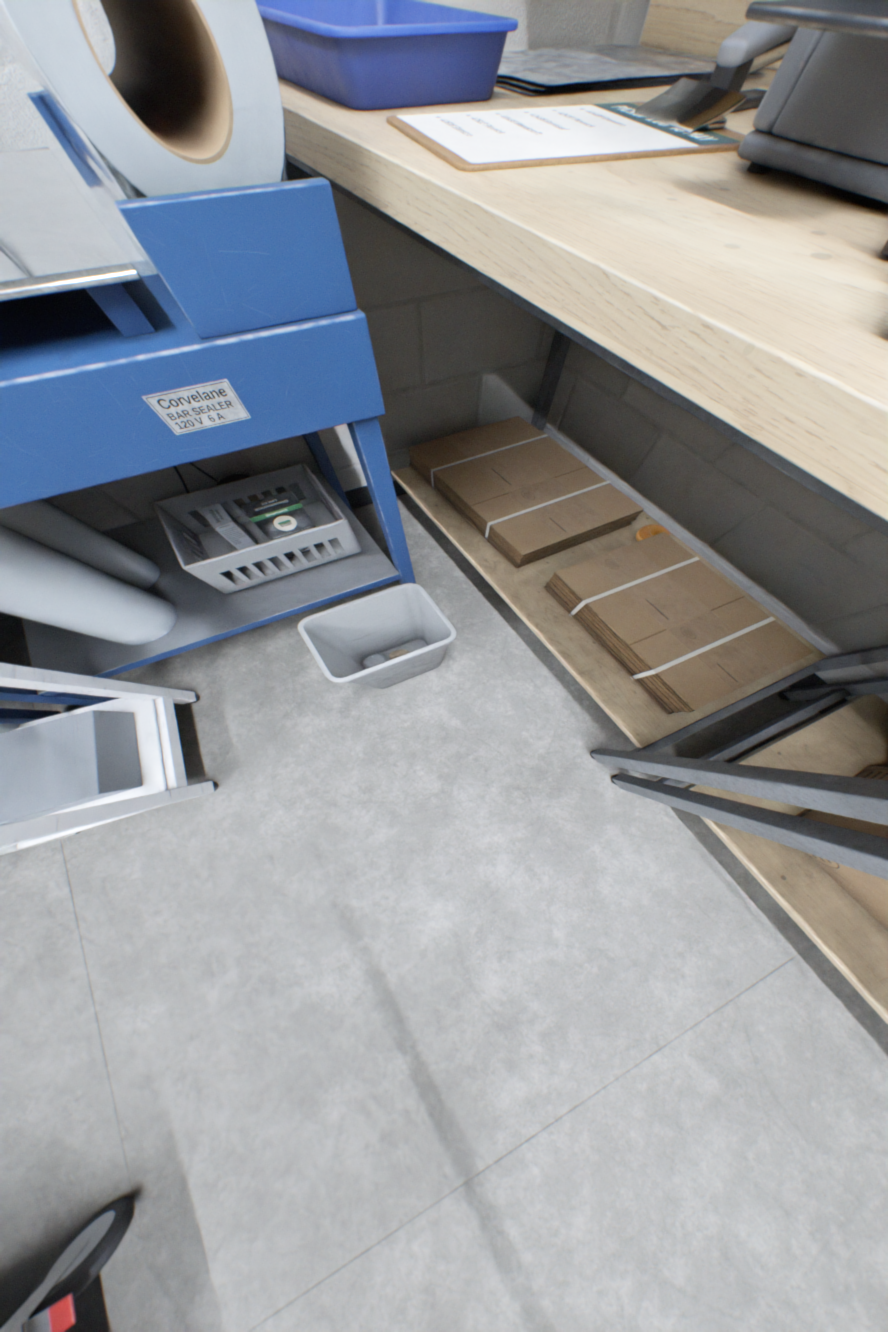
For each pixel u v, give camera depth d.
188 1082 0.658
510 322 0.889
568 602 0.858
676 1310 0.556
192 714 0.957
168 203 0.243
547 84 0.379
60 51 0.201
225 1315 0.550
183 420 0.363
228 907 0.773
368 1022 0.696
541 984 0.723
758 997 0.718
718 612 0.782
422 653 0.673
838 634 0.822
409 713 0.964
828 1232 0.590
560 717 0.963
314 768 0.900
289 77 0.397
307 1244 0.580
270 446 0.940
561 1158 0.622
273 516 0.741
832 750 0.744
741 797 0.703
